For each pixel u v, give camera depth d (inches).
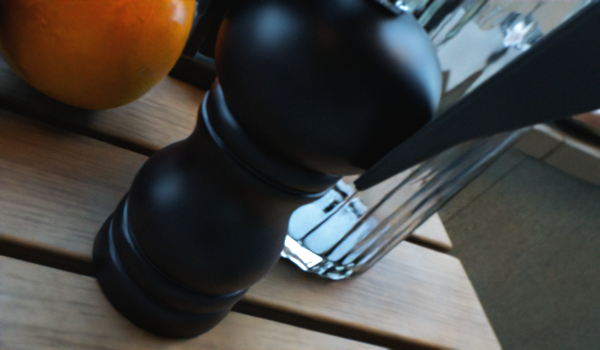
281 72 5.10
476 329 11.38
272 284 9.55
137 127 10.55
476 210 29.64
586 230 31.20
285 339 8.91
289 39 5.05
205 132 6.24
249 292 9.19
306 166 5.68
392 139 5.31
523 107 4.11
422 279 11.63
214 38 11.54
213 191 6.48
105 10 7.79
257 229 6.69
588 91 3.79
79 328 7.41
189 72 12.03
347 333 9.99
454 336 10.91
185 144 6.93
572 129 26.97
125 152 9.96
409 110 5.18
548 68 3.89
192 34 11.47
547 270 33.88
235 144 5.95
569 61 3.78
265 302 9.25
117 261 7.65
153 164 7.18
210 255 6.72
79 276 7.92
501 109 4.23
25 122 9.31
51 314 7.35
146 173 7.16
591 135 27.05
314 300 9.77
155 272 7.21
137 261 7.27
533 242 31.82
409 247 12.16
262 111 5.35
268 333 8.82
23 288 7.40
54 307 7.43
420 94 5.19
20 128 9.18
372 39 4.99
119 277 7.59
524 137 25.23
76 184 8.96
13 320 7.06
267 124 5.40
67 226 8.36
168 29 8.38
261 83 5.24
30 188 8.50
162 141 10.62
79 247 8.22
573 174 27.09
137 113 10.81
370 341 10.23
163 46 8.50
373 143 5.27
